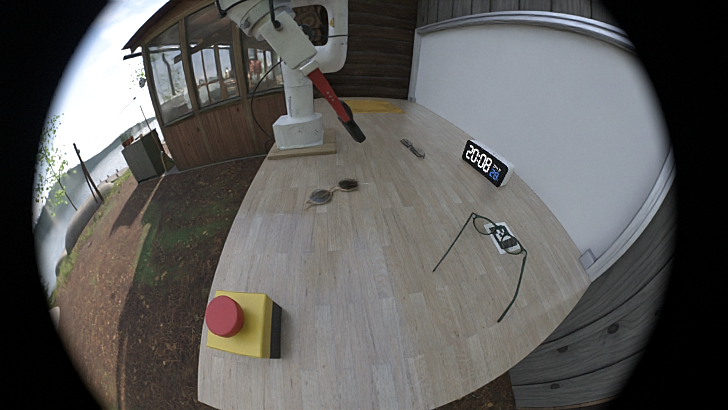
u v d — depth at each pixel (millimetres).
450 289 216
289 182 384
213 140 1788
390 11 971
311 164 440
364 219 310
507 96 426
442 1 618
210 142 1793
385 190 369
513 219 314
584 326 180
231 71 2807
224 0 76
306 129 456
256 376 127
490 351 142
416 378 136
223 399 92
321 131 505
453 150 547
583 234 216
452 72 693
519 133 425
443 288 217
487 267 236
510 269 228
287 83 377
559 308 151
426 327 181
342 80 1468
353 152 490
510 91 403
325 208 327
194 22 929
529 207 347
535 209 342
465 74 607
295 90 389
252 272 227
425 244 273
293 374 137
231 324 110
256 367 135
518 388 344
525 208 343
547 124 299
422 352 158
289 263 244
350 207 330
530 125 368
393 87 1569
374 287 223
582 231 220
